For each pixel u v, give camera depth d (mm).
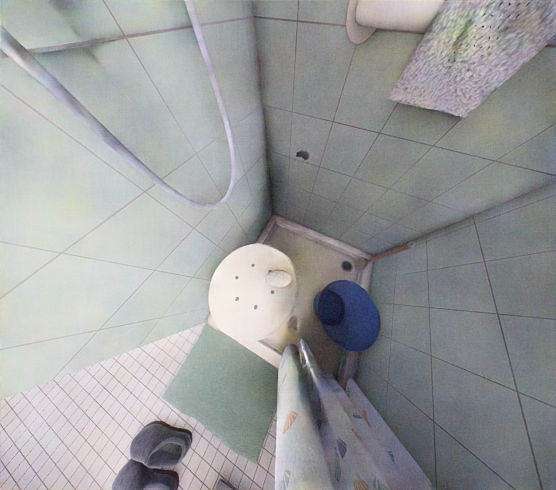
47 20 124
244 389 643
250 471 537
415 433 337
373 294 717
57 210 169
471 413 272
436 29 185
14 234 151
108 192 203
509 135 274
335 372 639
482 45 182
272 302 388
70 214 180
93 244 211
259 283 414
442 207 445
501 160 305
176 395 628
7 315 167
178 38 204
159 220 286
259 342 650
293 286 409
